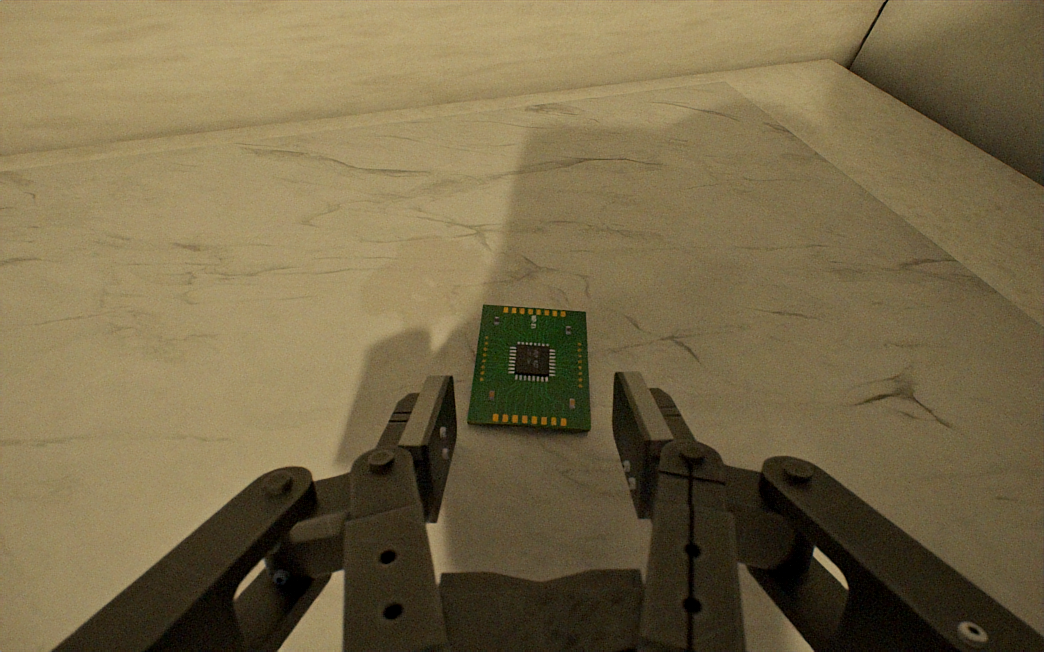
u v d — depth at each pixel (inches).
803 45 14.01
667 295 7.72
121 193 8.48
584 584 2.80
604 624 2.53
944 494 5.88
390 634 2.25
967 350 7.37
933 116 13.20
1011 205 10.08
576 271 7.94
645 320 7.36
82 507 5.19
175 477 5.45
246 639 3.24
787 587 3.53
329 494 3.75
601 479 5.73
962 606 2.54
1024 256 9.02
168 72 9.16
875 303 7.90
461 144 10.14
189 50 9.02
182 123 9.89
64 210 8.12
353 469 3.73
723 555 2.64
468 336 6.96
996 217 9.77
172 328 6.73
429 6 9.87
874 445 6.24
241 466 5.57
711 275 8.08
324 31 9.55
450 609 2.63
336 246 7.97
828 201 9.65
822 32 13.90
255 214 8.35
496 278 7.73
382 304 7.24
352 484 3.56
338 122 10.52
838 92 13.02
